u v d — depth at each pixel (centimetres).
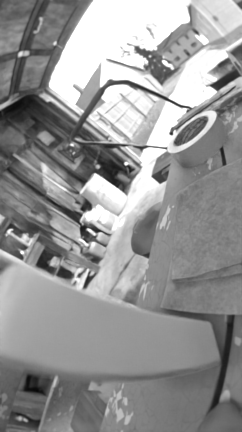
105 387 31.4
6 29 61.4
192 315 12.1
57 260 158.2
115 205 225.8
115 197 228.6
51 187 224.2
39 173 199.1
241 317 9.0
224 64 95.8
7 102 149.4
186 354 6.1
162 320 7.0
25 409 17.6
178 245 17.6
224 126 23.2
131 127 636.0
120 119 614.4
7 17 51.0
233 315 10.5
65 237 216.3
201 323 8.7
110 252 186.4
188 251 16.1
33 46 106.4
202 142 22.3
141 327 5.9
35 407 20.2
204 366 6.1
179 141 30.0
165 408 7.0
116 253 174.2
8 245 159.9
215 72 118.6
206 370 7.9
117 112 618.4
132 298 113.8
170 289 15.0
